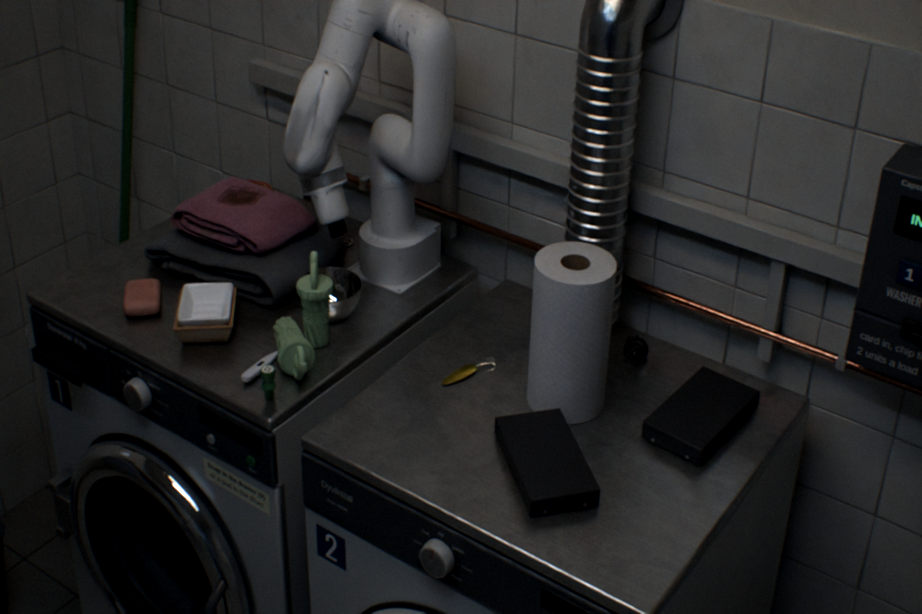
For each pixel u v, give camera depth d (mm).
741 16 1830
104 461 2106
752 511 1827
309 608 2100
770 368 2036
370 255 2168
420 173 2024
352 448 1799
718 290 2039
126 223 2781
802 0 1772
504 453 1789
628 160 1931
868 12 1721
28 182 2886
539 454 1752
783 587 2196
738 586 1892
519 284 2210
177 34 2596
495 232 2236
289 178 2559
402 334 2101
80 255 3090
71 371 2074
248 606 2075
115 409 2107
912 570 2021
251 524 1990
